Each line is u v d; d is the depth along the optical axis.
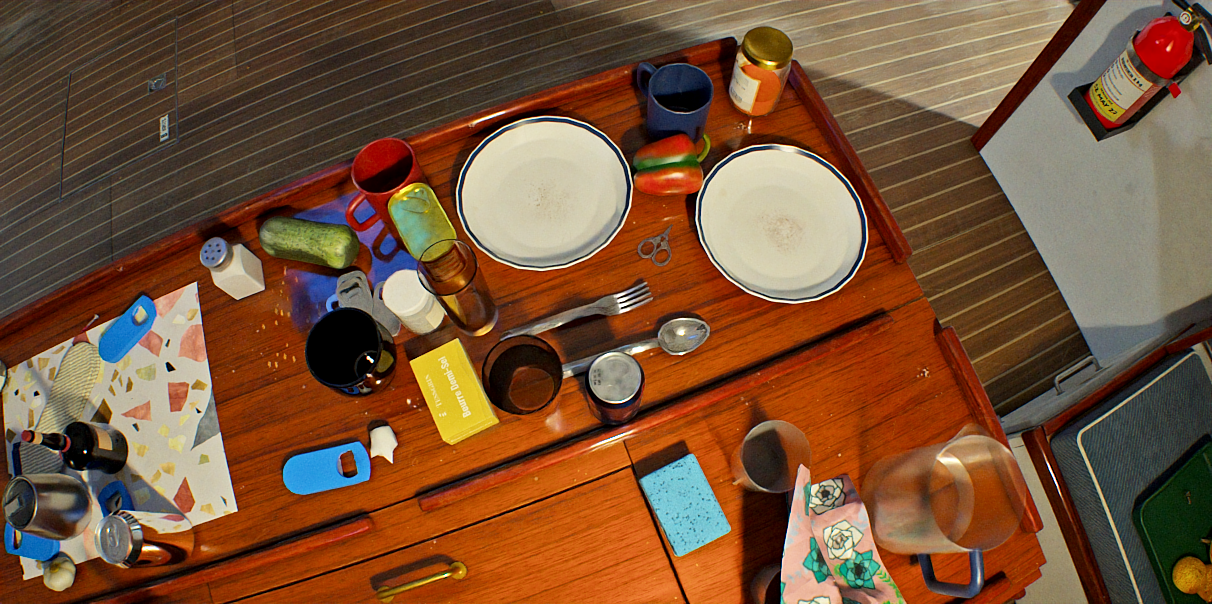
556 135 0.841
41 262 1.622
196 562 0.674
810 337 0.766
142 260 0.784
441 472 0.716
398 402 0.742
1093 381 1.153
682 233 0.811
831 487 0.700
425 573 0.678
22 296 1.585
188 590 0.662
